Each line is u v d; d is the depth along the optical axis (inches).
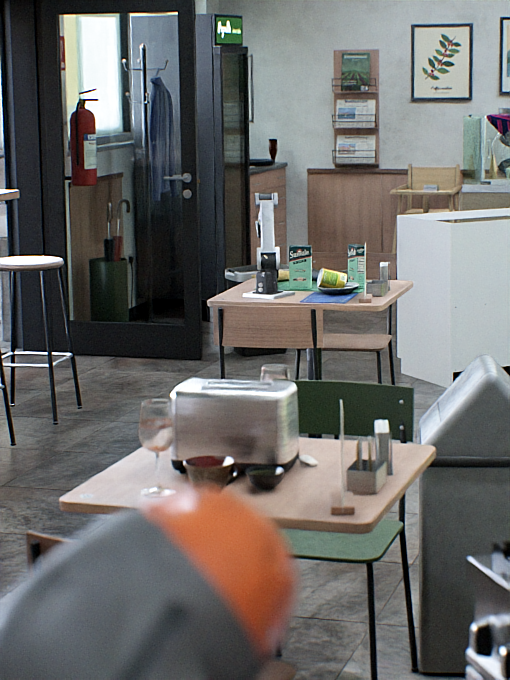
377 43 467.67
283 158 481.39
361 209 476.94
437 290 329.62
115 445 284.90
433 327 332.23
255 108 481.27
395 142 471.00
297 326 229.91
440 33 461.72
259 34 477.16
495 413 171.73
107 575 38.60
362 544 165.91
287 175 481.91
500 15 456.43
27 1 361.70
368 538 167.92
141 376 345.75
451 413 172.75
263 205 257.13
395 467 149.35
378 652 184.91
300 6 472.28
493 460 172.37
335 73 472.16
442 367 330.50
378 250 477.54
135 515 40.21
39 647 37.78
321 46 472.48
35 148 366.57
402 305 342.43
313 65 474.10
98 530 40.15
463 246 325.72
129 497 140.53
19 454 279.45
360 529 131.93
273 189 467.92
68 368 355.79
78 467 270.04
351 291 258.79
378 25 466.71
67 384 338.46
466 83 461.99
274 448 145.29
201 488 41.46
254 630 39.80
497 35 457.59
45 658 37.62
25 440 289.59
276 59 476.96
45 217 369.22
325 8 470.28
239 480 145.60
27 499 250.97
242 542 39.98
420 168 464.53
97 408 315.00
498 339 332.84
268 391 146.01
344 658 183.23
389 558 219.14
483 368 175.82
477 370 177.51
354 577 211.43
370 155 471.68
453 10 459.92
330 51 471.97
